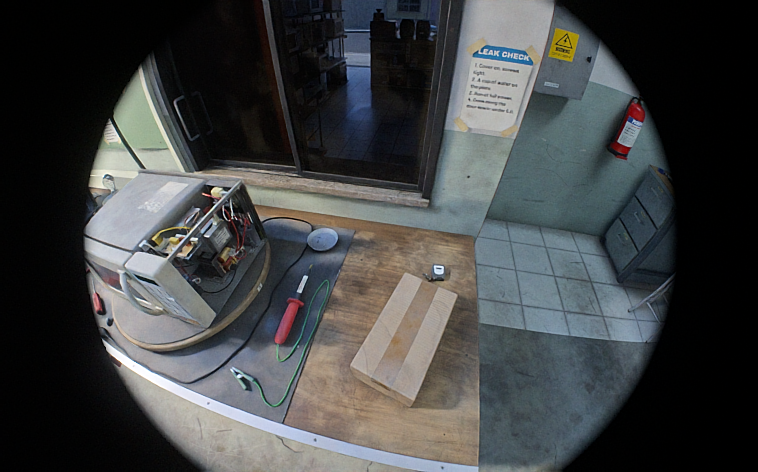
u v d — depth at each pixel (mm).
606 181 1877
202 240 644
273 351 664
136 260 483
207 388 585
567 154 1814
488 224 2352
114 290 655
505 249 2138
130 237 545
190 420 1209
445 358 664
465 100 650
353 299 784
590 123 1614
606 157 1746
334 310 758
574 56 1257
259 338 687
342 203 1000
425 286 714
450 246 943
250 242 807
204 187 709
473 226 952
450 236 979
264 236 865
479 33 535
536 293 1835
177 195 659
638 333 1567
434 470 485
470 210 903
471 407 579
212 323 664
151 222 582
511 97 619
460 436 535
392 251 922
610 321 1654
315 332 705
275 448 1164
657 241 1520
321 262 878
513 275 1950
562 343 1562
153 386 1306
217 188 685
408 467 490
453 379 626
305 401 585
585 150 1756
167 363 618
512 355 1520
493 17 504
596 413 1237
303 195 1011
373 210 994
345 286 816
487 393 1370
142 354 625
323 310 753
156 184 699
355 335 706
